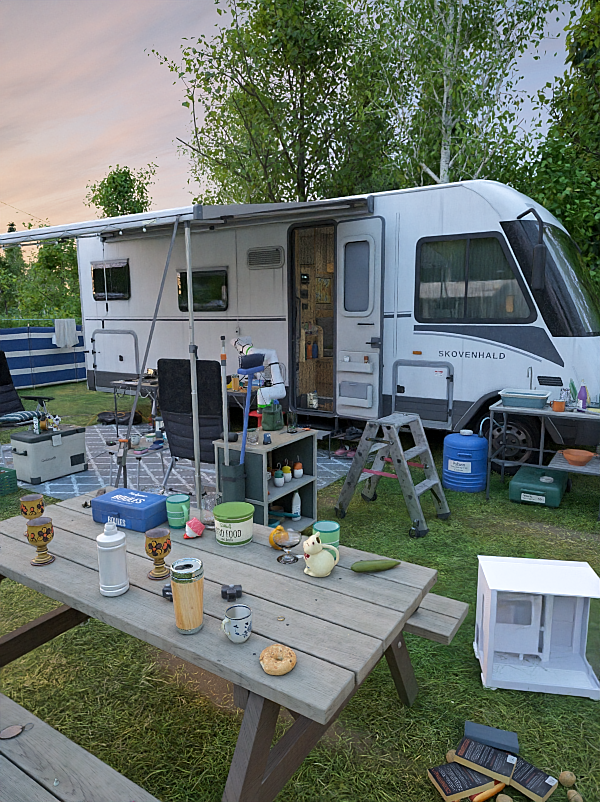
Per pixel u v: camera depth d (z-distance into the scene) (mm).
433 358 5175
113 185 12417
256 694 1250
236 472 3223
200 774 1845
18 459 4986
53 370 11073
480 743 1882
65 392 10439
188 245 3381
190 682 2299
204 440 3886
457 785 1735
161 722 2056
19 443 4931
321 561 1663
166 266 3261
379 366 5316
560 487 4192
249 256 6165
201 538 1966
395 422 3847
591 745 1927
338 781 1813
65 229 3975
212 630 1403
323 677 1220
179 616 1377
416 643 2523
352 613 1474
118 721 2087
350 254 5388
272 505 3990
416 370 5275
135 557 1821
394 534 3782
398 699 2155
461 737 1985
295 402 6169
